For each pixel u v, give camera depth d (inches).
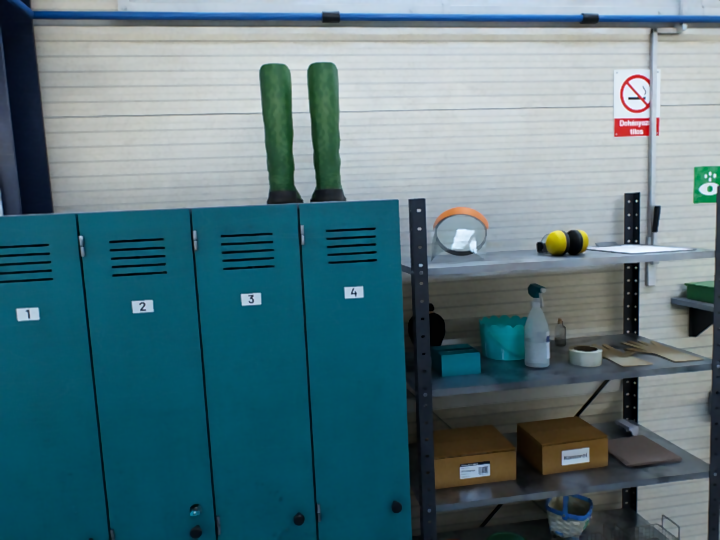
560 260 61.92
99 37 70.45
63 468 53.20
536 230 82.07
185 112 72.96
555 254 67.43
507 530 82.11
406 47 76.38
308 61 74.61
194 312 53.51
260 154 74.97
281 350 55.18
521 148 80.42
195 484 55.30
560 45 79.65
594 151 82.14
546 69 79.71
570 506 83.74
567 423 74.38
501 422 84.54
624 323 83.35
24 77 69.05
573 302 84.20
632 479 66.66
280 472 56.50
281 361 55.30
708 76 83.66
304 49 74.39
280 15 70.86
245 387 55.03
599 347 75.56
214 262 53.29
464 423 83.62
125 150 72.31
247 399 55.19
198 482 55.32
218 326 53.99
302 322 55.20
